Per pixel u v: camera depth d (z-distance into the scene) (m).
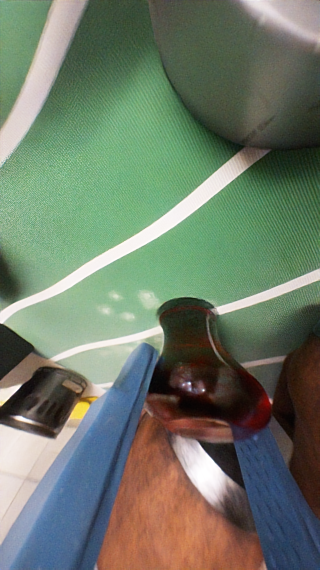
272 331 0.140
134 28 0.063
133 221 0.105
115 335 0.178
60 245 0.124
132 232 0.109
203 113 0.068
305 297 0.117
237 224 0.097
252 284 0.117
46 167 0.095
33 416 0.182
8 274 0.150
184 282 0.126
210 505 0.104
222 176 0.085
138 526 0.117
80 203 0.104
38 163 0.095
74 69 0.072
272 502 0.051
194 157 0.082
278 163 0.079
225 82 0.051
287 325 0.134
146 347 0.082
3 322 0.198
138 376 0.062
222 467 0.113
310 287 0.112
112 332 0.176
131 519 0.123
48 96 0.078
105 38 0.066
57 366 0.247
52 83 0.075
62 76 0.073
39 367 0.250
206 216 0.097
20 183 0.103
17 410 0.184
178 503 0.109
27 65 0.073
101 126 0.081
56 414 0.203
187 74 0.057
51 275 0.143
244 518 0.100
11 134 0.089
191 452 0.122
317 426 0.072
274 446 0.065
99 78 0.072
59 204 0.106
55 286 0.150
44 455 0.433
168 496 0.113
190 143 0.080
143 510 0.118
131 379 0.060
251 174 0.083
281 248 0.100
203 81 0.055
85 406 0.290
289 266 0.106
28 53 0.071
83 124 0.082
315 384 0.077
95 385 0.265
